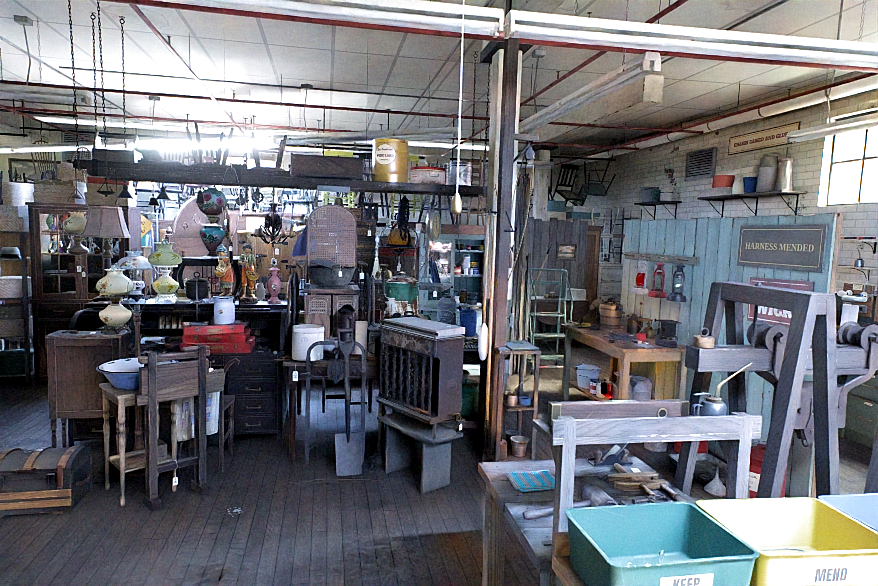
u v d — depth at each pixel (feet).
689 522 5.227
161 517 11.362
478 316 22.827
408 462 14.044
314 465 13.989
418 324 12.943
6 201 26.206
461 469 14.008
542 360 26.515
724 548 4.796
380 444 14.090
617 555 5.136
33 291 19.865
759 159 23.262
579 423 5.486
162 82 23.407
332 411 18.151
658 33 10.230
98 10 14.570
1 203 29.009
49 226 20.216
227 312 14.758
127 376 11.631
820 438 6.908
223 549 10.295
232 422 14.373
